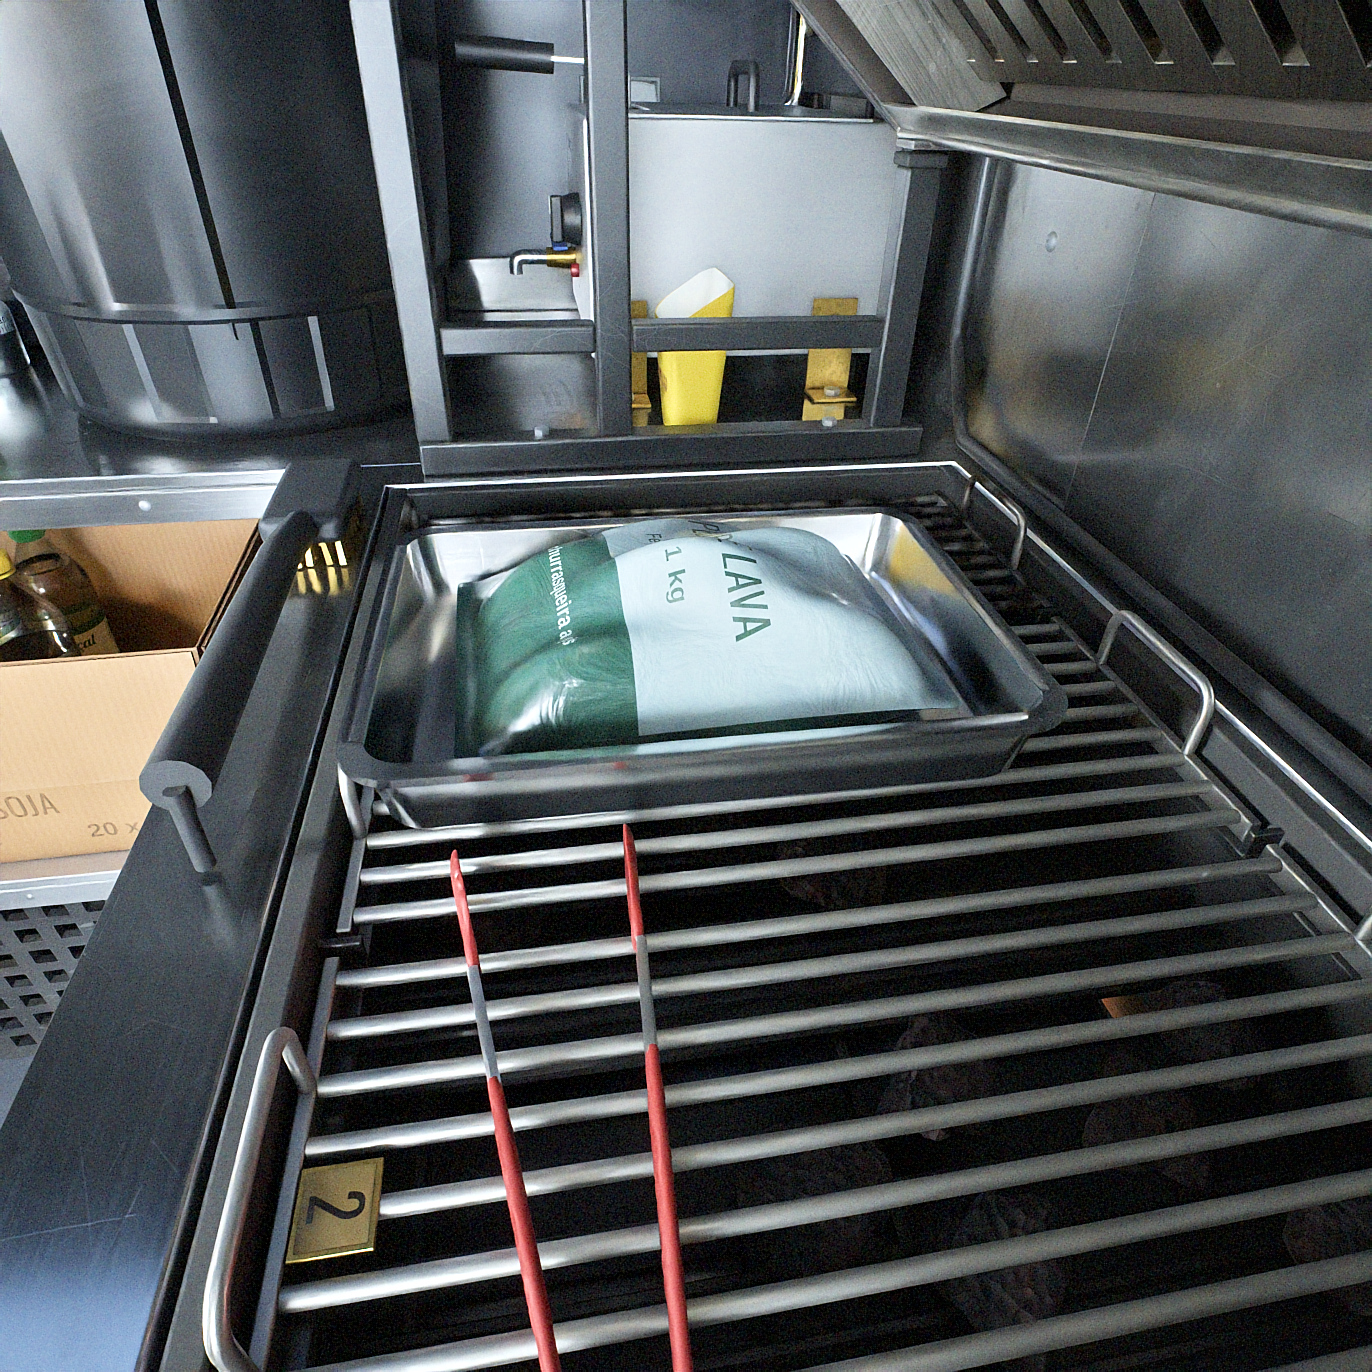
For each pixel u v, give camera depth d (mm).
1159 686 460
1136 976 325
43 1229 230
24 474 636
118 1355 208
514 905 348
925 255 616
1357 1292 280
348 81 603
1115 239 547
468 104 960
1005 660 422
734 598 400
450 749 415
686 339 624
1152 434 529
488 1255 243
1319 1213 290
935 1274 243
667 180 715
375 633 419
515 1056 292
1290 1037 392
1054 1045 303
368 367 708
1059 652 511
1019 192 648
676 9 942
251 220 604
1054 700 388
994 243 689
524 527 517
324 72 588
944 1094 323
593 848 370
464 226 1028
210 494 656
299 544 470
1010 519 615
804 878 414
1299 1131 279
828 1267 283
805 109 834
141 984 292
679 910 464
